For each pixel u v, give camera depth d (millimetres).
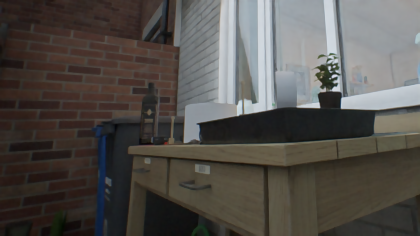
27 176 1917
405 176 639
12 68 1975
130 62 2472
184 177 714
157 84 2581
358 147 491
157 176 908
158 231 1439
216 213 552
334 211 472
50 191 1975
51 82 2091
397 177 617
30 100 1998
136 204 1198
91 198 2107
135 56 2504
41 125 2008
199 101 2200
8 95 1932
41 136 1996
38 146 1977
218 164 569
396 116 851
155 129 1246
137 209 1197
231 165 526
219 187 555
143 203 1216
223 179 545
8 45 1983
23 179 1899
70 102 2139
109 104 2302
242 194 484
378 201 555
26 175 1915
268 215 435
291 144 395
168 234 1467
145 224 1406
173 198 804
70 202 2027
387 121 873
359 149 491
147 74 2541
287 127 424
